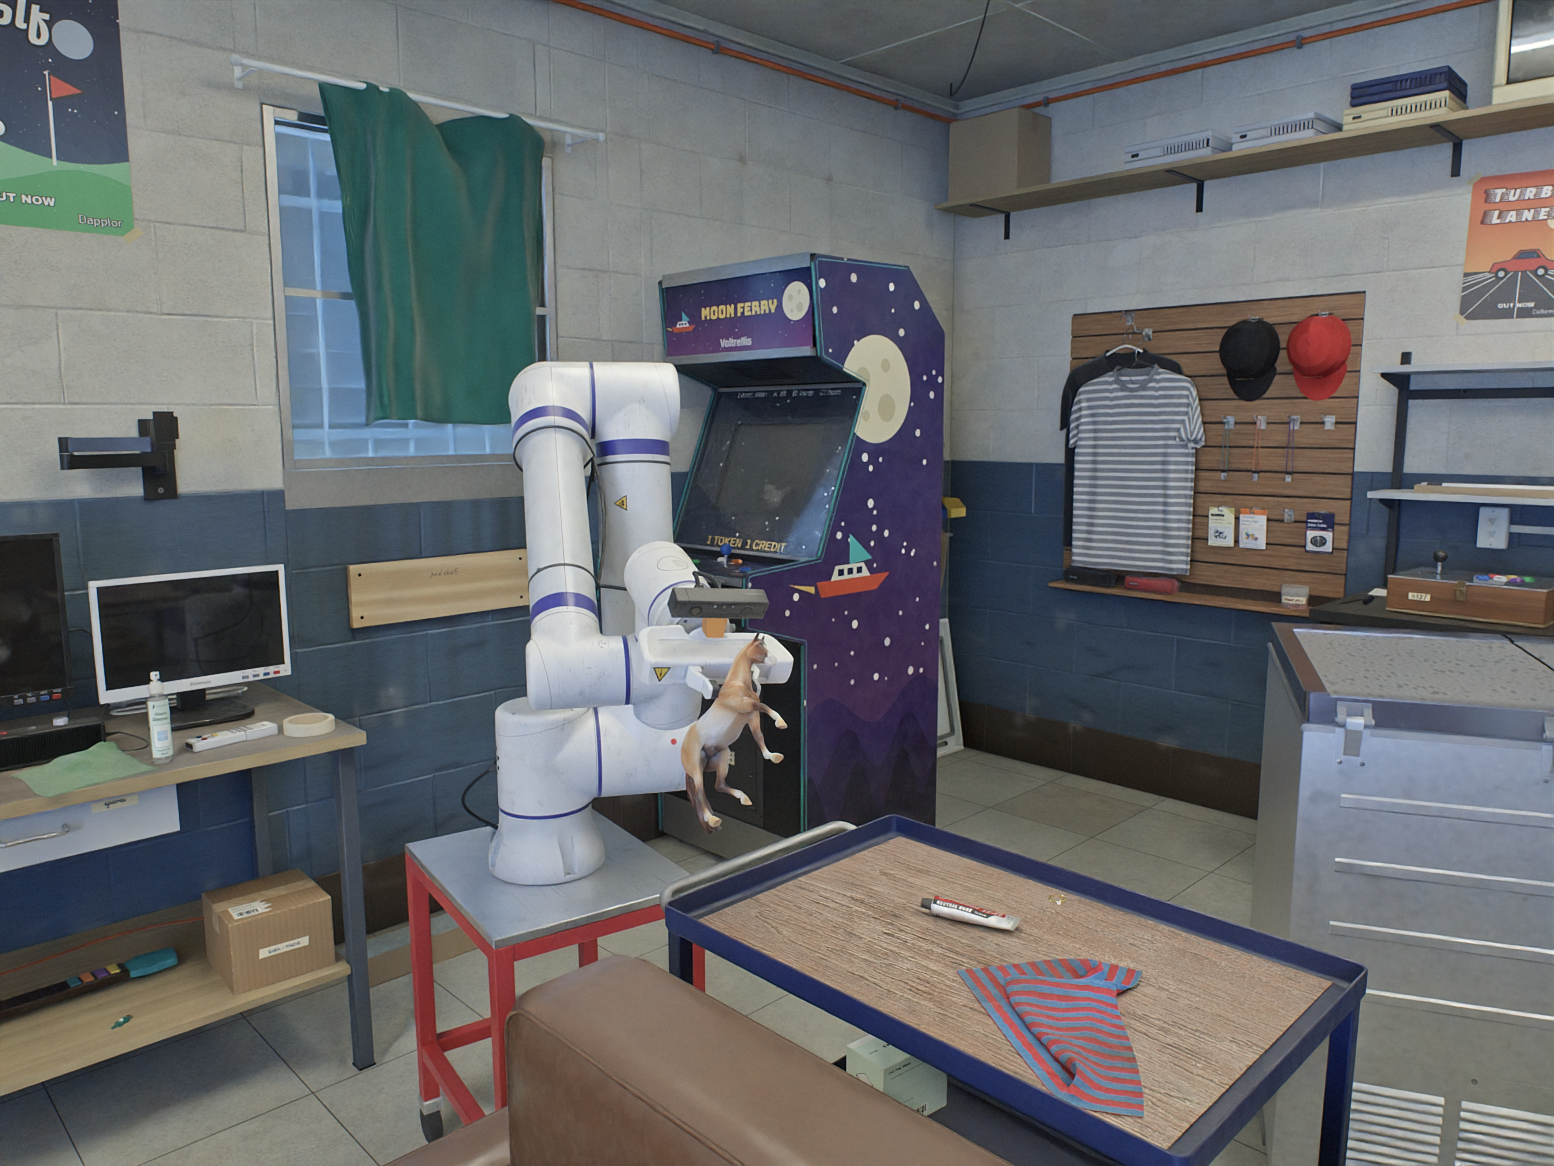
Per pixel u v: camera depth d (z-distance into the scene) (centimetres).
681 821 347.2
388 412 259.1
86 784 186.0
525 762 179.5
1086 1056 98.0
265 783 261.9
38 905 235.6
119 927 242.0
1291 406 347.3
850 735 315.5
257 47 249.2
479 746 308.4
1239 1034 102.6
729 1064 97.4
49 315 226.3
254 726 215.8
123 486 239.3
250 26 247.5
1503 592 267.2
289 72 244.0
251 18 247.5
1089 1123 87.0
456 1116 213.5
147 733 217.7
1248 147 327.3
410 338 263.8
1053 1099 89.3
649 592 146.3
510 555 306.6
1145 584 381.2
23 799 178.9
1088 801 391.2
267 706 238.7
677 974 126.0
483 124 280.0
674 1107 92.6
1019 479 425.4
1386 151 320.8
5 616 207.4
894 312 310.3
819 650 302.5
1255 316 352.4
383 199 259.7
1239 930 119.5
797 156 371.3
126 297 235.9
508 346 286.1
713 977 267.7
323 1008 253.4
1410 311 321.9
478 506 300.6
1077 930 124.2
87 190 228.6
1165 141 345.0
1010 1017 105.8
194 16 239.3
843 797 316.1
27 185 221.1
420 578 288.3
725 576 288.7
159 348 241.4
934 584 336.2
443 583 293.1
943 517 427.2
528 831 181.2
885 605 320.6
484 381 283.0
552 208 308.5
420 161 266.2
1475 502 314.9
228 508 255.1
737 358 311.0
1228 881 321.8
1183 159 341.7
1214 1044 101.0
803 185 374.7
